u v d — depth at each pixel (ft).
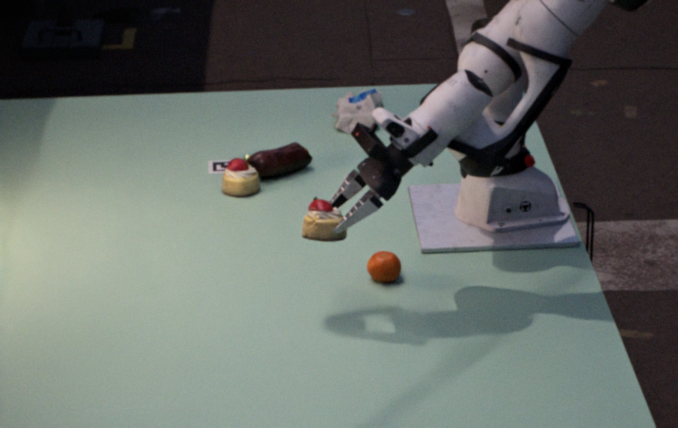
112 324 10.795
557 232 11.767
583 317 10.835
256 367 10.336
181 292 11.150
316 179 12.625
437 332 10.684
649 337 15.935
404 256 11.565
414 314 10.881
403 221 12.020
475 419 9.827
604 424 9.774
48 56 22.128
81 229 11.944
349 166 12.818
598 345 10.535
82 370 10.318
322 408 9.937
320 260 11.523
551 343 10.559
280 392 10.090
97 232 11.902
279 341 10.601
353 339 10.616
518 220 11.856
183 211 12.179
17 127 13.487
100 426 9.788
